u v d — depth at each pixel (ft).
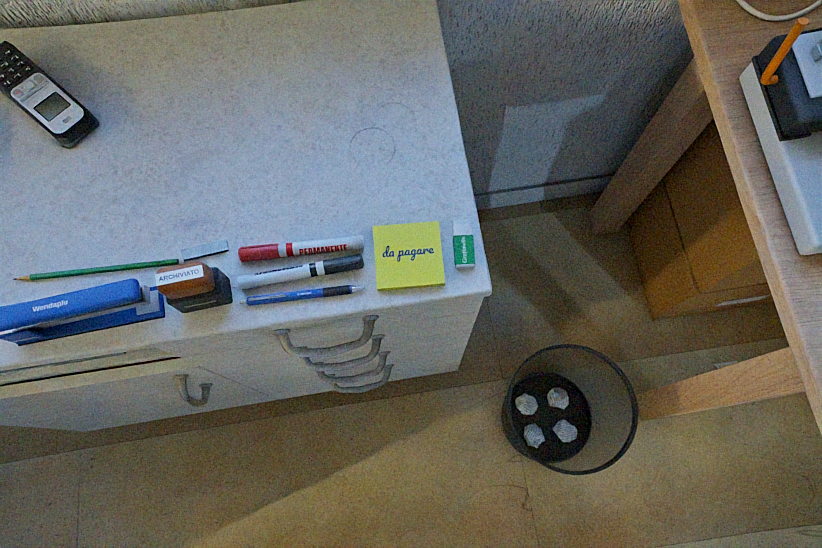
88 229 2.334
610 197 4.576
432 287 2.281
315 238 2.331
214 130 2.454
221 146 2.435
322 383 4.055
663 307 4.634
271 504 4.479
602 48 3.343
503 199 4.997
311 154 2.429
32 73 2.423
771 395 2.950
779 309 2.476
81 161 2.411
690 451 4.605
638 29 3.240
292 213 2.359
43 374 2.879
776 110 2.449
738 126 2.622
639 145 3.954
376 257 2.279
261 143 2.440
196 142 2.439
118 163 2.410
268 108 2.484
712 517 4.480
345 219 2.354
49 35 2.563
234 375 3.272
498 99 3.645
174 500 4.484
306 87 2.512
